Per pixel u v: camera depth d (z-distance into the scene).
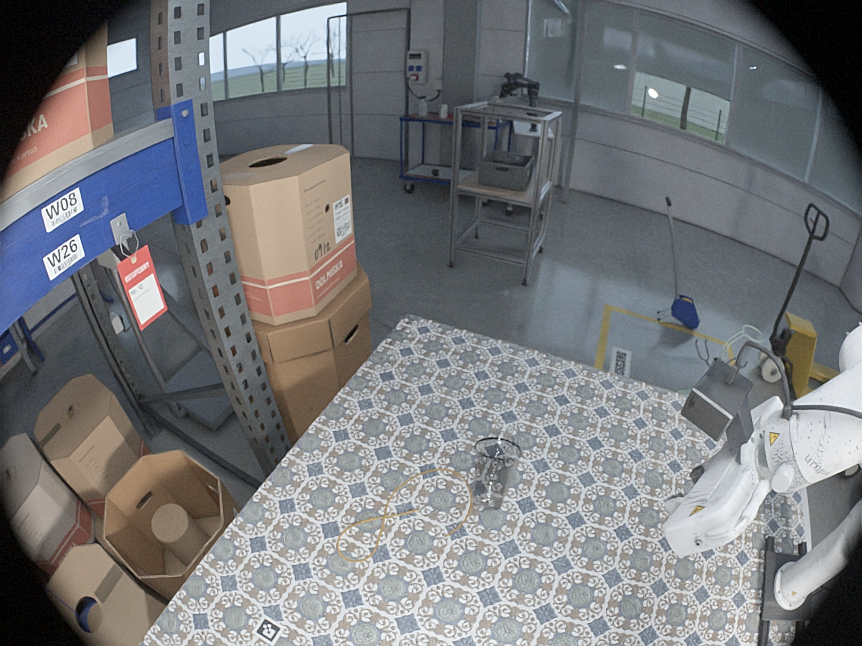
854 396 0.171
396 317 2.509
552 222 3.773
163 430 1.739
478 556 0.718
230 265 0.752
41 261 0.358
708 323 2.595
